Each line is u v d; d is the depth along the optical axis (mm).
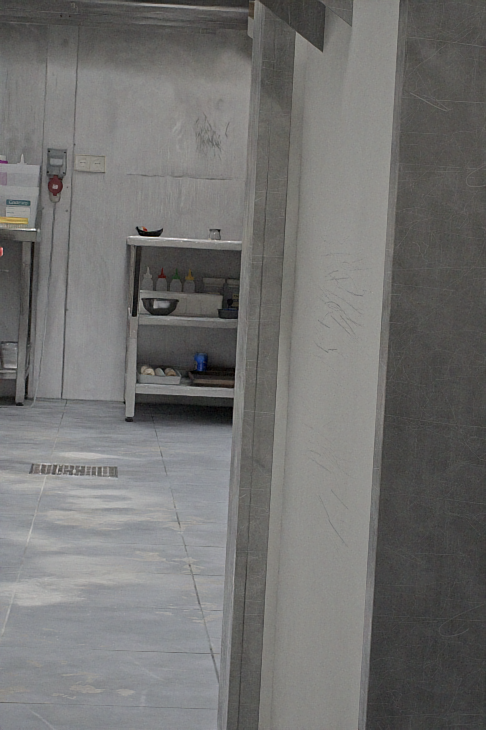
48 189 8676
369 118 1484
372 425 1387
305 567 1783
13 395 8730
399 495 1332
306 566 1775
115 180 8698
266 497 2032
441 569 1338
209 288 8769
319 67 1870
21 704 2931
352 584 1454
